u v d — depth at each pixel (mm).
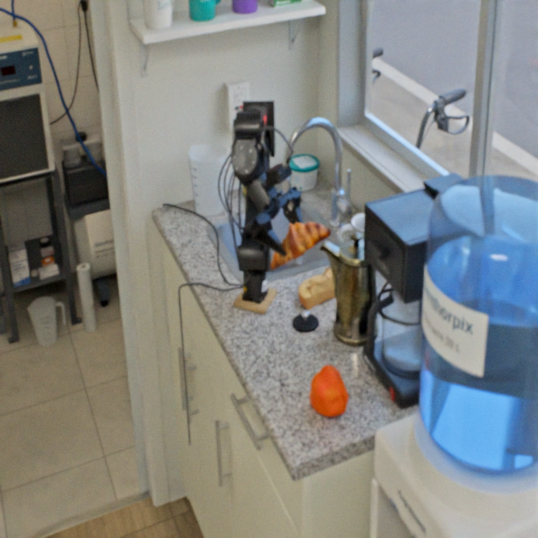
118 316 3790
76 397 3318
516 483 1375
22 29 3456
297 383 1748
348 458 1602
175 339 2522
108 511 2808
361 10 2362
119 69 2255
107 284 3832
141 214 2430
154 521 2769
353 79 2428
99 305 3871
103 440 3105
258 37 2415
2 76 3258
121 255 2530
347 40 2375
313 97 2562
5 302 3916
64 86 3808
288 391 1727
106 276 4085
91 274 3815
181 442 2696
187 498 2849
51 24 3689
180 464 2777
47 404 3287
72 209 3741
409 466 1474
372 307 1652
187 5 2290
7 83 3276
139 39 2259
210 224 2343
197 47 2344
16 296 3957
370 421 1643
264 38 2424
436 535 1383
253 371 1786
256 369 1792
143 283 2509
